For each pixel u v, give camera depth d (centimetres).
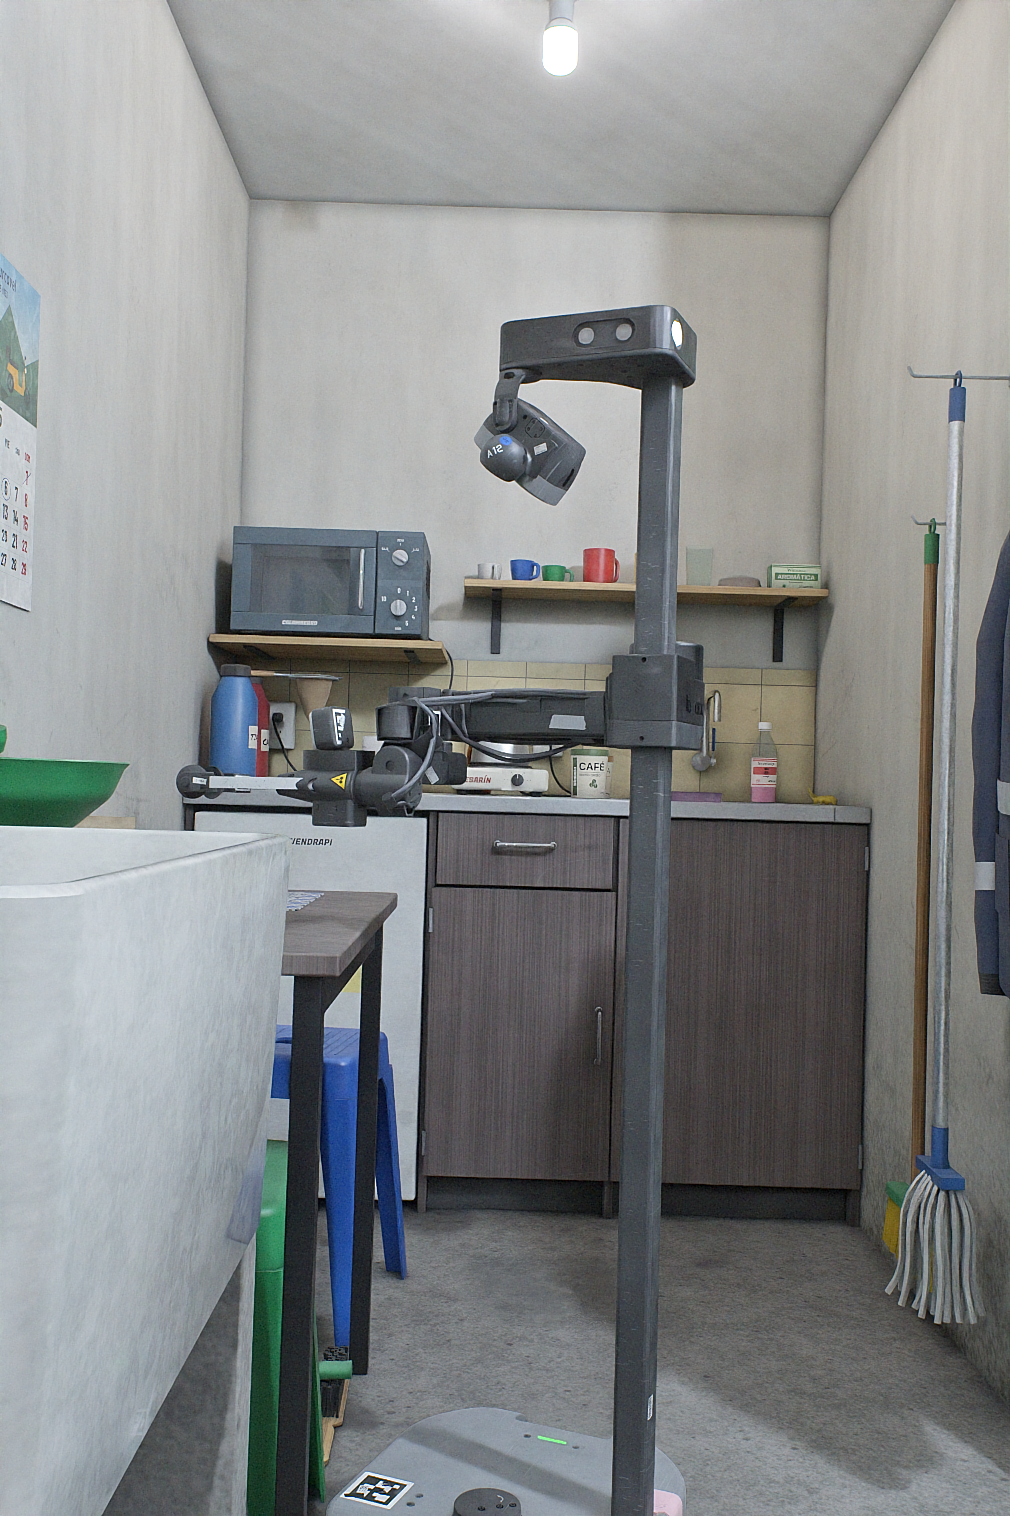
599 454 356.0
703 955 298.9
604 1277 263.4
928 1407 212.9
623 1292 146.0
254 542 320.2
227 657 343.4
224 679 309.9
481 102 303.2
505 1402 209.5
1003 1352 216.4
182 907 66.0
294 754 353.5
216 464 324.2
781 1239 289.7
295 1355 143.1
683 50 280.0
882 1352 233.0
